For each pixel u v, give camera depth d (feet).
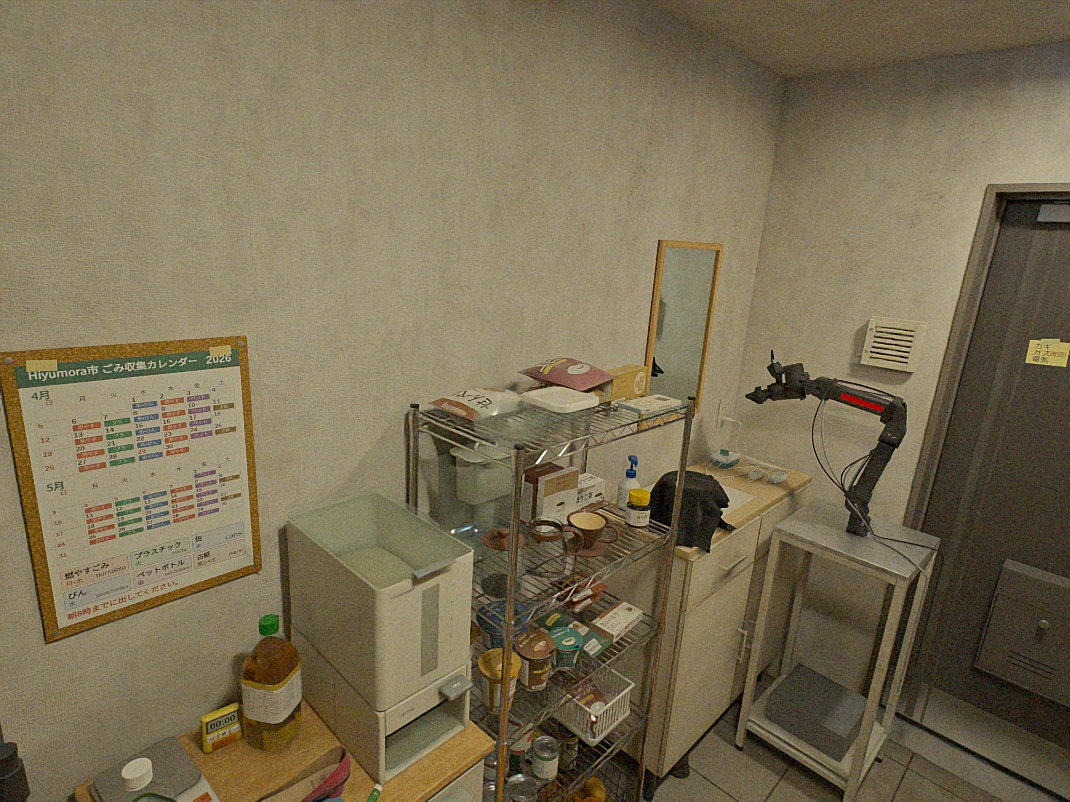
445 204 4.271
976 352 6.905
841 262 7.269
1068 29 5.395
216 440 3.486
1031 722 7.089
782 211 7.652
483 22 4.156
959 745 7.639
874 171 6.892
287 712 3.582
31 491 2.928
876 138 6.831
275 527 3.907
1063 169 5.816
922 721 7.898
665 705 6.155
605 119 5.252
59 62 2.672
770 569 6.733
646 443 7.007
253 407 3.625
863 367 7.275
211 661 3.807
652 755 6.379
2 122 2.588
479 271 4.632
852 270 7.199
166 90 2.967
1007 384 6.756
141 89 2.897
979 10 5.086
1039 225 6.371
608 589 6.455
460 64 4.102
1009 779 7.241
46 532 3.006
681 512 5.771
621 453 6.671
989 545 7.100
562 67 4.762
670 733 6.242
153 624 3.503
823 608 8.059
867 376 7.259
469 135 4.284
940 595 7.528
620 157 5.510
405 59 3.812
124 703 3.491
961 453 7.151
